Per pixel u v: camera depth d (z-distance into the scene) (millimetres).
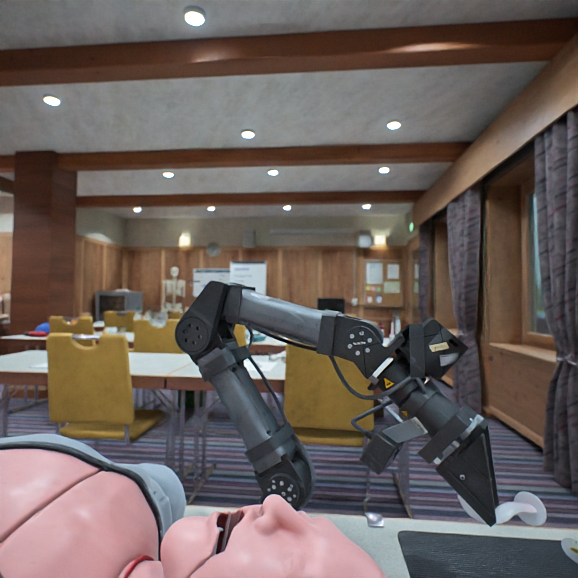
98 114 3625
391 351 532
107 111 3564
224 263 8140
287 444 601
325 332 565
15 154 4561
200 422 3609
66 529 357
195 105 3439
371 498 2257
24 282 4494
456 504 2200
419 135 4023
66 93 3256
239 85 3109
